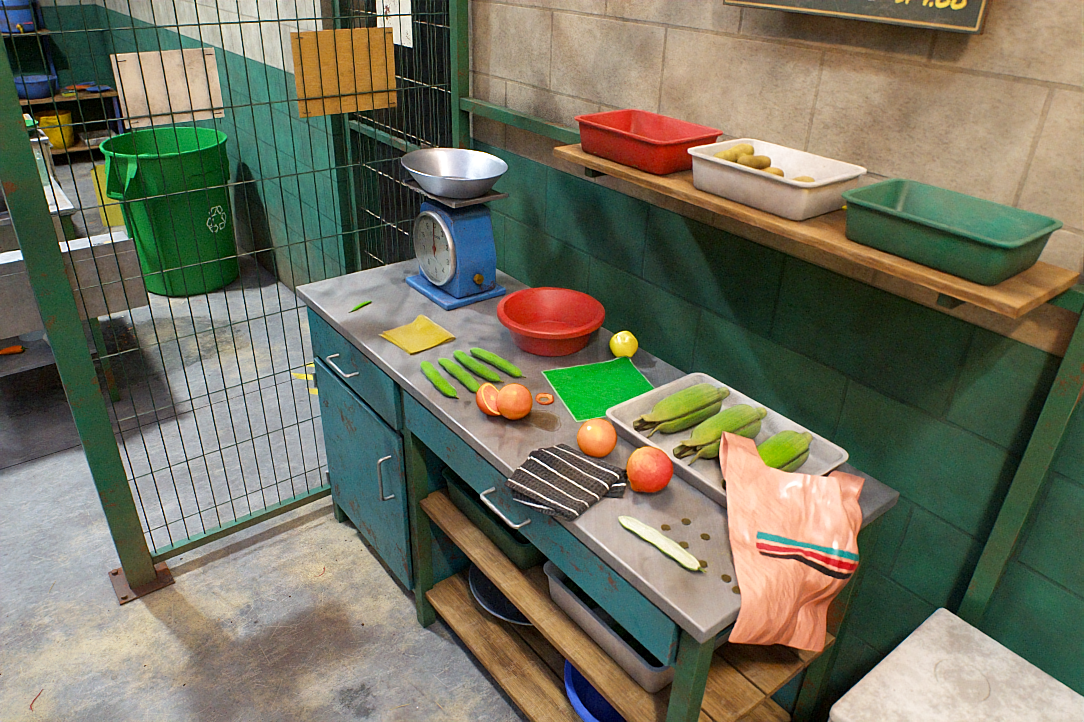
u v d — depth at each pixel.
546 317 2.036
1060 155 1.140
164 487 2.732
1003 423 1.325
